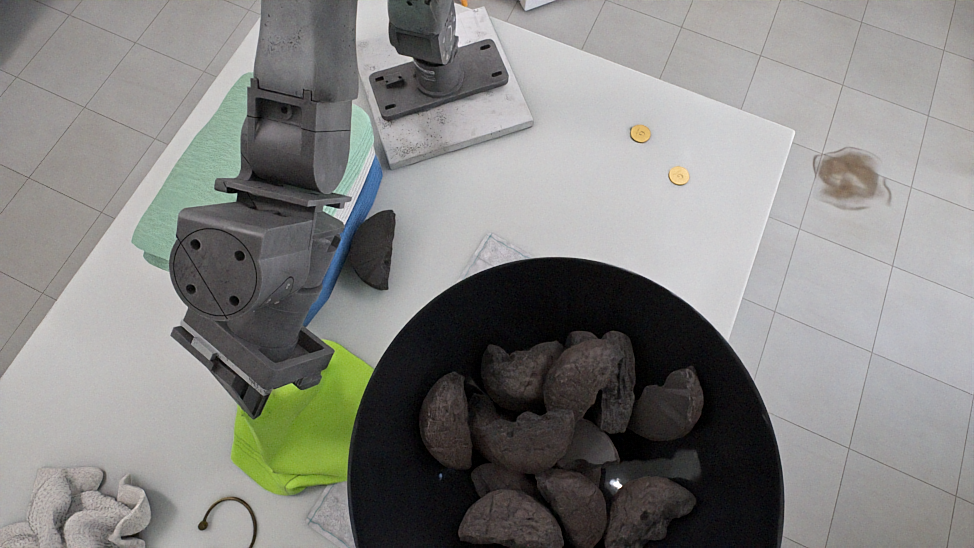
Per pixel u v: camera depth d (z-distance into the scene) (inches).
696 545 18.05
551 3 70.75
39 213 61.79
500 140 26.43
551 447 17.10
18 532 20.84
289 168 13.23
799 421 54.63
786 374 56.07
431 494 19.53
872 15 70.05
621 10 70.38
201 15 70.28
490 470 19.89
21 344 57.20
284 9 11.73
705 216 25.18
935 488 52.69
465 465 19.52
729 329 23.57
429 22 19.89
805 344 57.01
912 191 62.39
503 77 26.35
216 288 11.36
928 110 65.69
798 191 62.42
